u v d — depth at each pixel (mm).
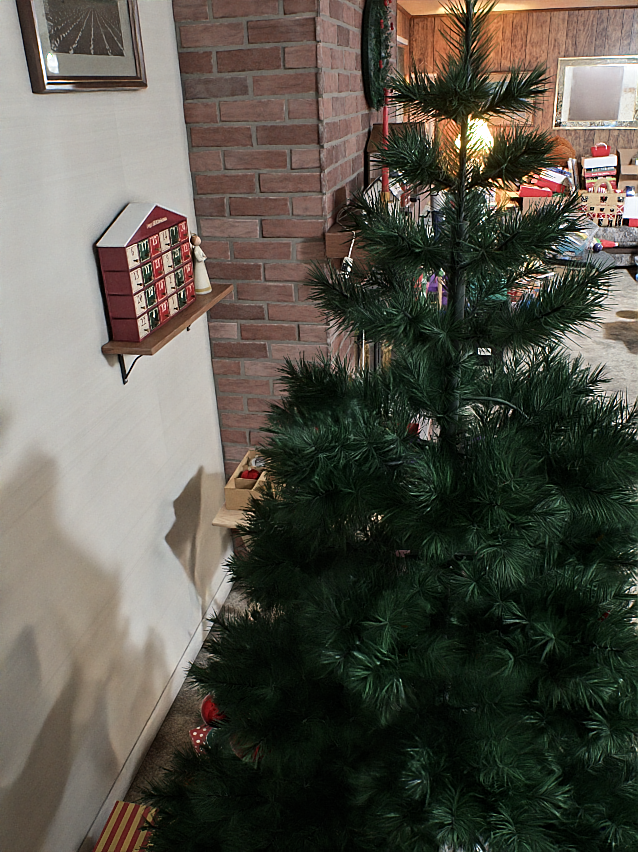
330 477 759
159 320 1726
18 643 1381
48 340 1417
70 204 1458
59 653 1530
